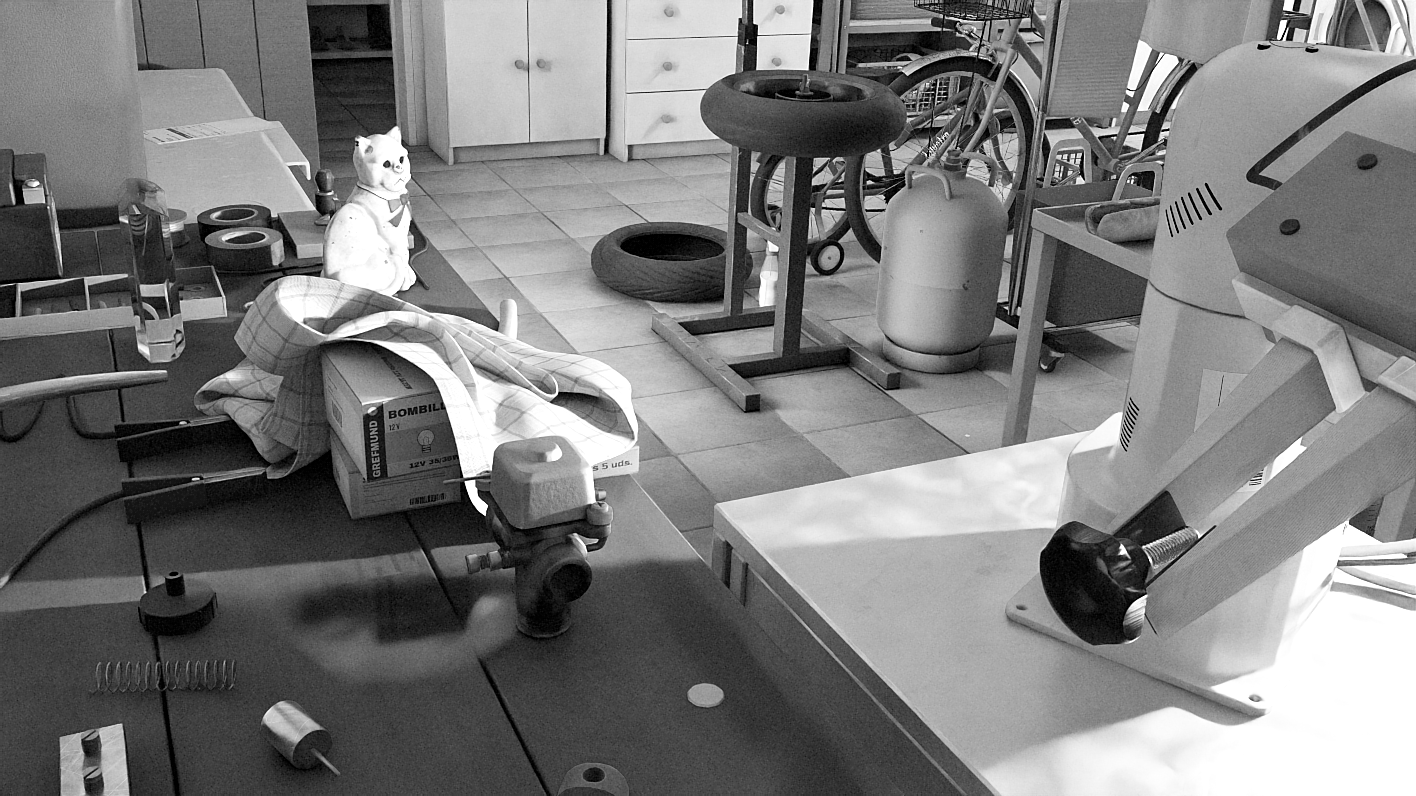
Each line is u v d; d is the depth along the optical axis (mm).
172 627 623
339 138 5271
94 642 619
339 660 612
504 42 4855
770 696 601
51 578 666
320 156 5002
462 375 755
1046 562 397
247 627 635
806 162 3057
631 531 733
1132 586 374
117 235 1170
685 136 5166
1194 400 593
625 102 5020
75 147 1309
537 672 611
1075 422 3073
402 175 1032
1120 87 384
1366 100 523
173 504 728
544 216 4416
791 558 708
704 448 2868
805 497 772
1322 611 671
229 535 712
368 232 1026
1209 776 560
